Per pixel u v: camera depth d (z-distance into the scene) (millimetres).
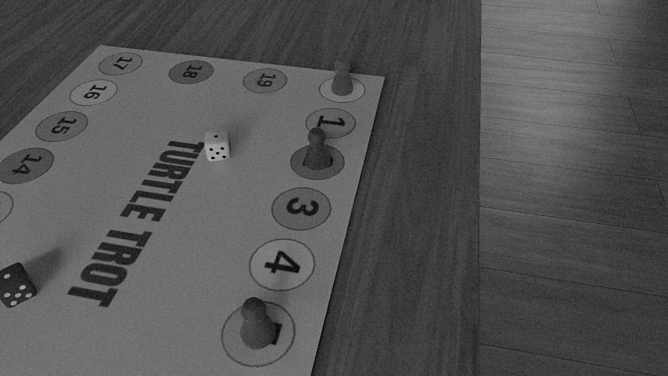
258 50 464
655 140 1541
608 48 1922
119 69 436
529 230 1291
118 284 281
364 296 280
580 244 1259
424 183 342
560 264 1216
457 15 511
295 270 288
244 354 252
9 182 338
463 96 413
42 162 352
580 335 1085
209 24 499
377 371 249
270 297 275
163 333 260
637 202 1359
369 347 258
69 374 245
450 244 305
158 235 306
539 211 1337
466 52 461
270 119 386
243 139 370
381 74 436
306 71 433
